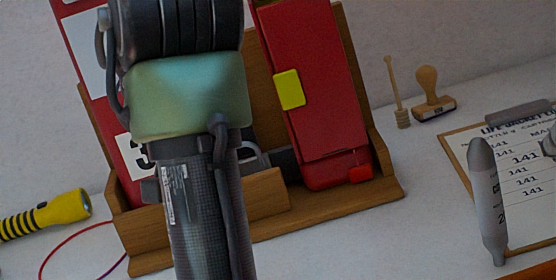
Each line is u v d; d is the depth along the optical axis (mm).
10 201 1131
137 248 875
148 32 418
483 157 622
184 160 430
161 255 864
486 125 942
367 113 927
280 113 917
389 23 1078
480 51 1106
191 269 432
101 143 912
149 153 443
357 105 848
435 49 1099
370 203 845
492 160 626
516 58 1115
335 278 740
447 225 767
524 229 705
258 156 885
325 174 880
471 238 731
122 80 482
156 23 417
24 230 1046
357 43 1086
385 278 714
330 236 819
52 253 978
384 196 843
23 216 1045
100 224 1021
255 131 923
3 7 1020
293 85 827
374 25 1078
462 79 1120
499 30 1096
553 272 613
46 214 1041
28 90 1068
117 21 424
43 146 1102
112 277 874
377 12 1071
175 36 425
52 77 1065
